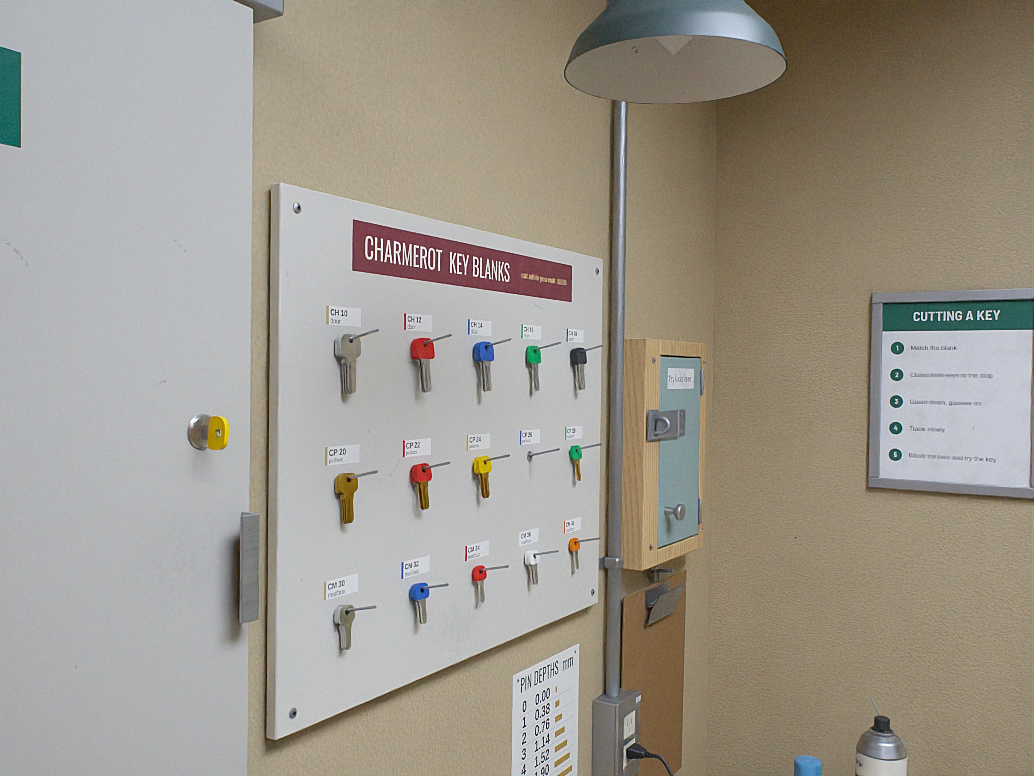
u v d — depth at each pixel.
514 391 1.072
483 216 1.041
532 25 1.120
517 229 1.101
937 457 1.453
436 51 0.964
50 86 0.521
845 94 1.523
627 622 1.349
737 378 1.621
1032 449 1.381
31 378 0.515
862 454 1.514
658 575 1.440
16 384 0.508
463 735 1.029
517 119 1.096
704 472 1.620
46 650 0.525
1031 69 1.386
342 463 0.835
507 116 1.078
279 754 0.801
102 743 0.556
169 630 0.594
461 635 0.994
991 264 1.415
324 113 0.831
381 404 0.878
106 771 0.558
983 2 1.418
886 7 1.490
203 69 0.607
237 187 0.632
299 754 0.821
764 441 1.597
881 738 1.314
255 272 0.768
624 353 1.329
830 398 1.540
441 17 0.970
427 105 0.954
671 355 1.391
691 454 1.461
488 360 1.007
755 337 1.604
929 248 1.460
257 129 0.767
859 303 1.515
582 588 1.220
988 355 1.415
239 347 0.636
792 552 1.574
